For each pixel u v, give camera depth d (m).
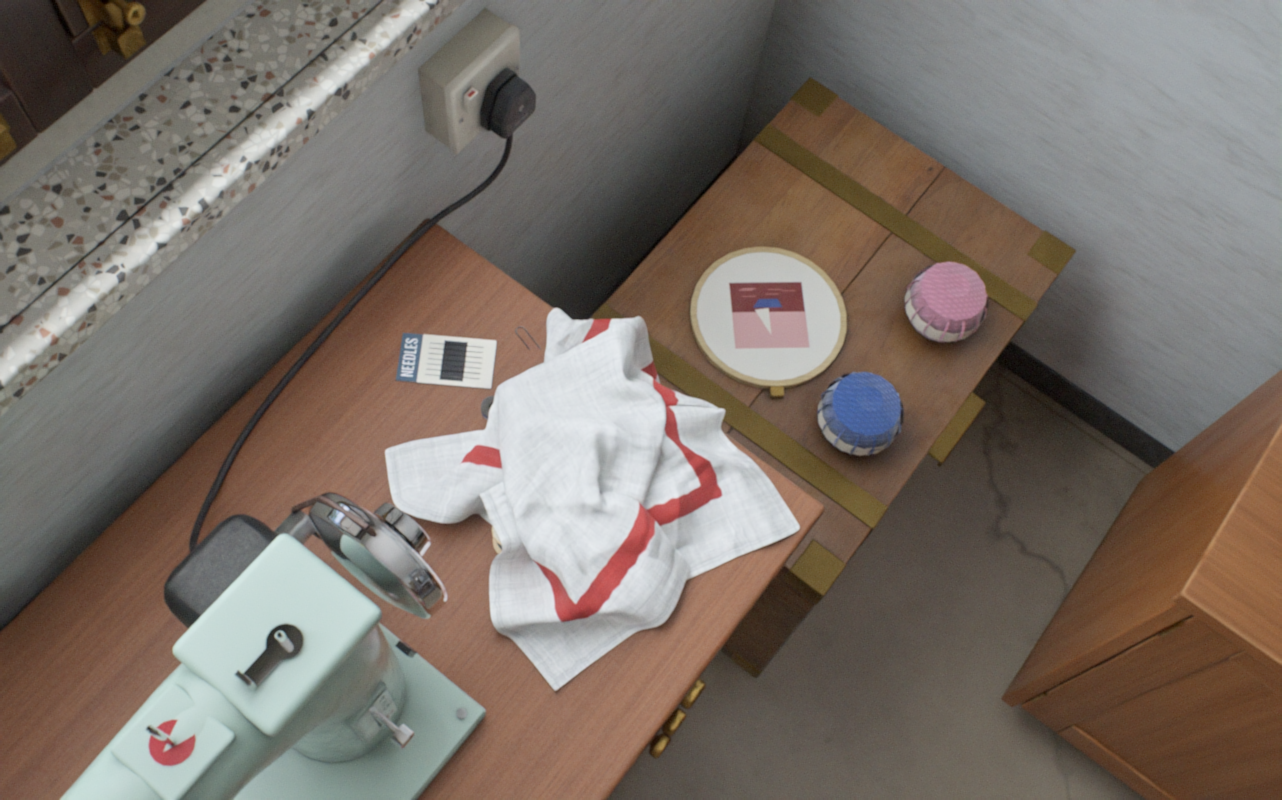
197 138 0.860
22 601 1.024
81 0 0.811
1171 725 1.448
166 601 0.856
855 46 1.670
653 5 1.358
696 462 1.018
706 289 1.483
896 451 1.428
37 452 0.911
